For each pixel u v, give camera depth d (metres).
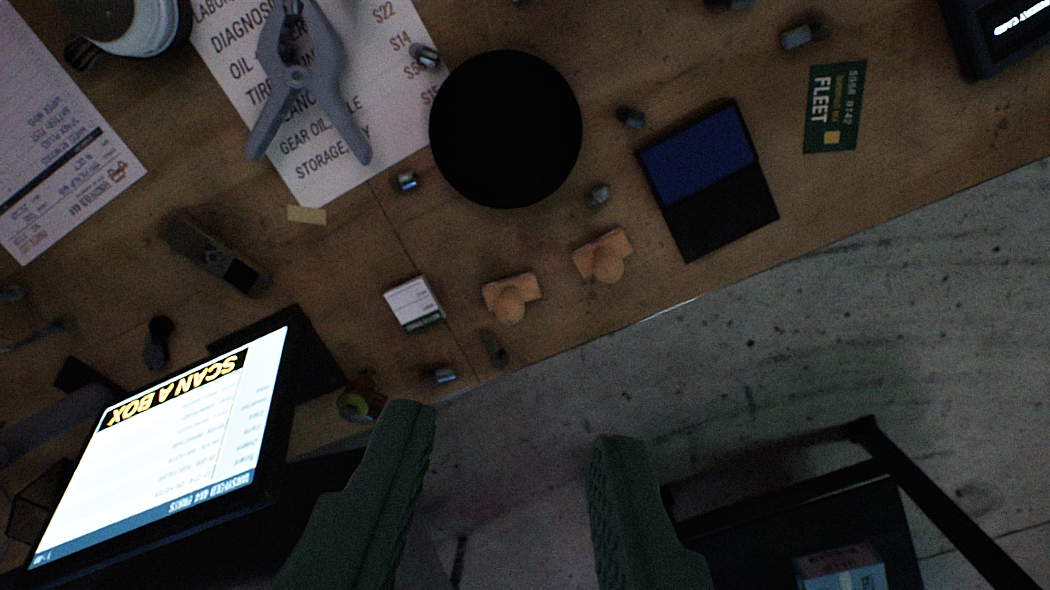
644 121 0.536
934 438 1.777
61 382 0.682
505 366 0.655
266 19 0.523
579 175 0.568
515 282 0.597
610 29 0.516
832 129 0.542
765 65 0.523
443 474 1.898
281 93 0.516
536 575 2.063
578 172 0.567
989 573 1.228
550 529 1.975
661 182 0.554
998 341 1.641
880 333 1.645
